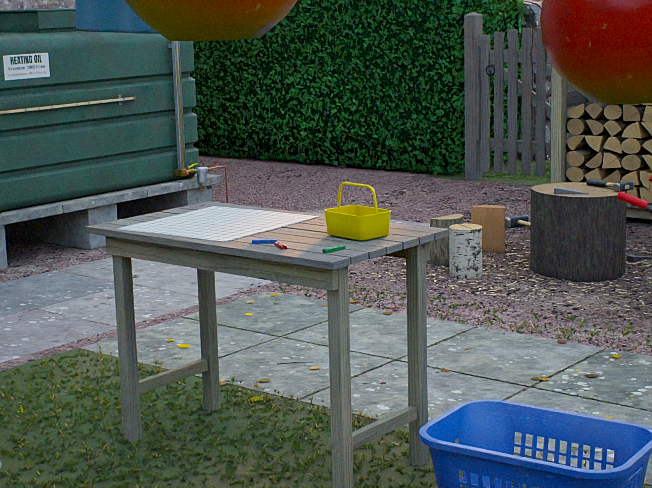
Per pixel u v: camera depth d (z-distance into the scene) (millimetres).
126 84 7338
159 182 7655
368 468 3782
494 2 9679
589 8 499
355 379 4647
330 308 3414
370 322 5440
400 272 6407
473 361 4828
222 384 4620
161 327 5460
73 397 4540
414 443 3787
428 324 5380
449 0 9324
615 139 7487
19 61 6713
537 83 8989
